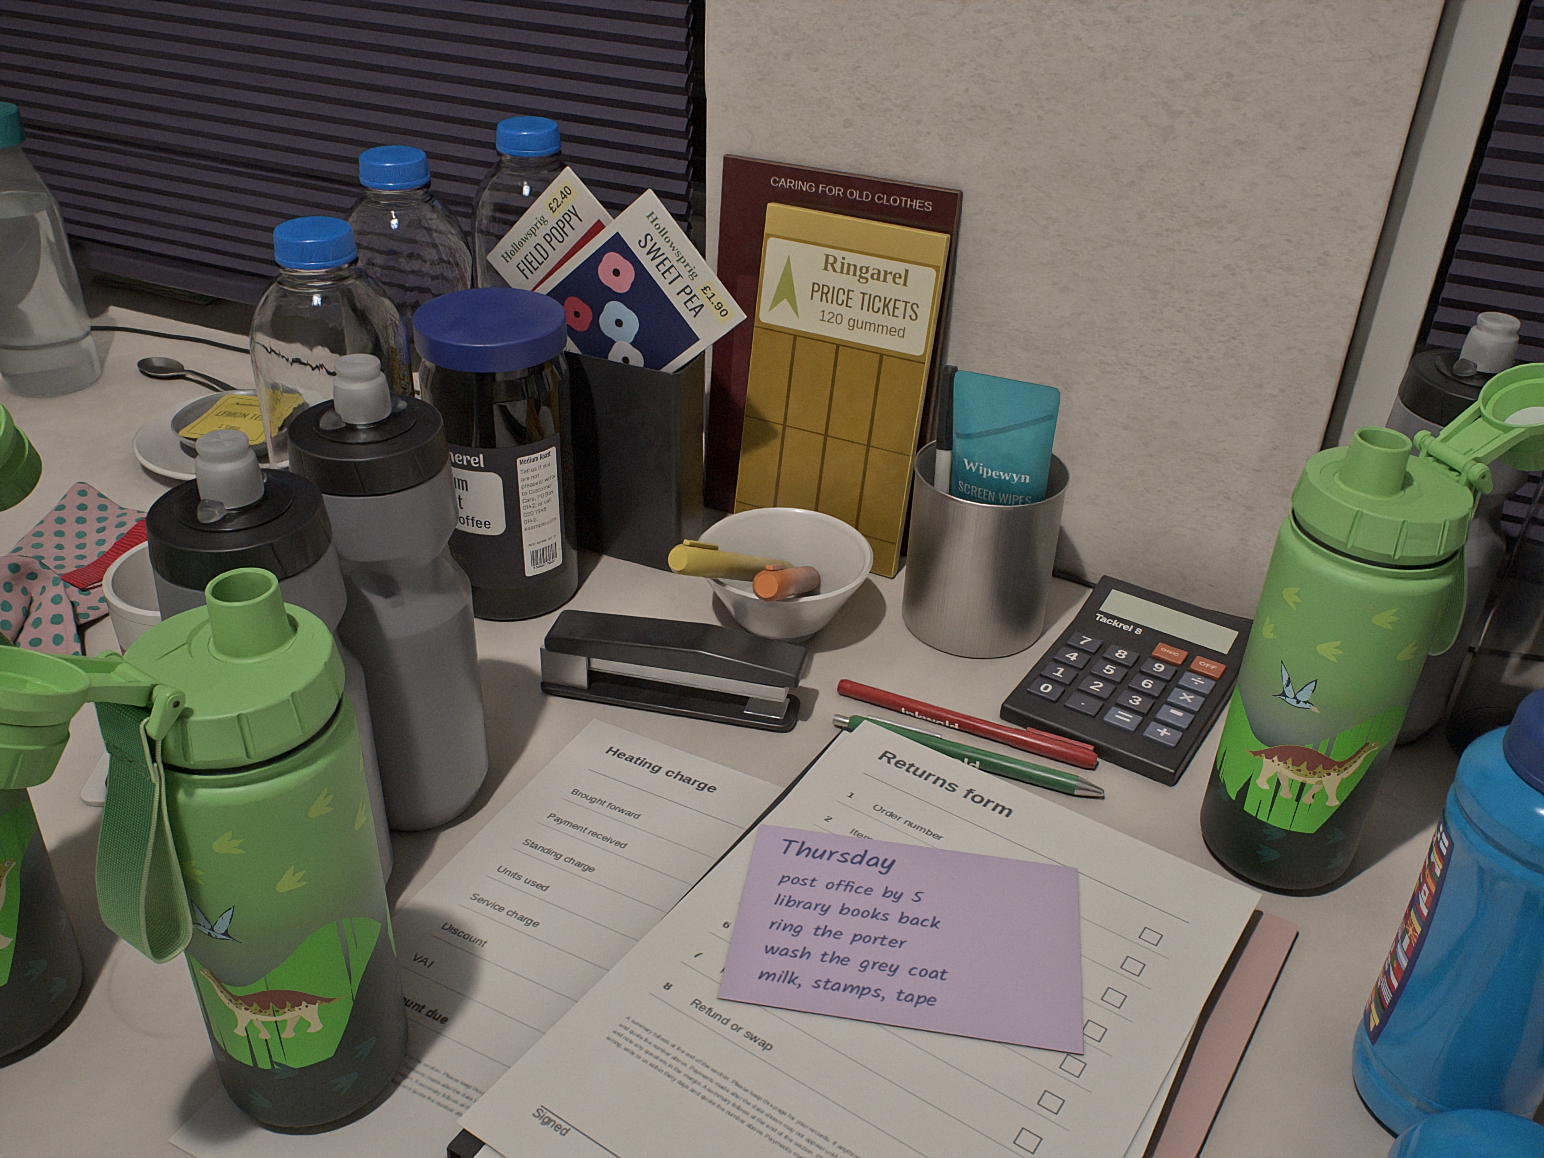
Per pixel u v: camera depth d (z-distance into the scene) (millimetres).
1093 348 820
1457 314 767
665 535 870
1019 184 790
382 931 521
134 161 1104
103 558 863
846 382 855
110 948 614
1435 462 593
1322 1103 567
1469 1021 506
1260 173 736
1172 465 837
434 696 636
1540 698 474
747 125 837
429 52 938
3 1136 535
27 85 1096
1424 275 755
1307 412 789
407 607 612
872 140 811
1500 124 713
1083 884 634
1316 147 719
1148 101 740
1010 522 766
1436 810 719
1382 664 586
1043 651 825
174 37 1017
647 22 870
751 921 606
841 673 801
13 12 1065
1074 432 852
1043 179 783
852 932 603
